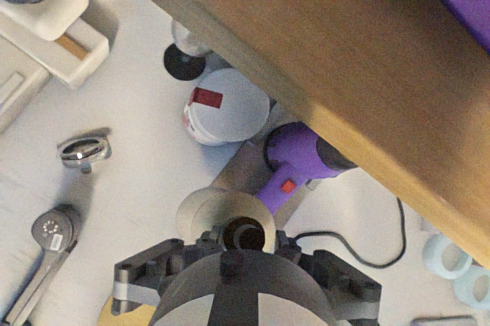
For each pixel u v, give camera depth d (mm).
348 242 622
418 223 652
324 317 133
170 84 556
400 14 117
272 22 108
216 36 113
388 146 116
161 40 554
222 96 453
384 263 637
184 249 252
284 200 512
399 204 638
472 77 123
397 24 117
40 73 464
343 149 131
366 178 630
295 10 109
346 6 113
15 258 507
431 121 120
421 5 119
